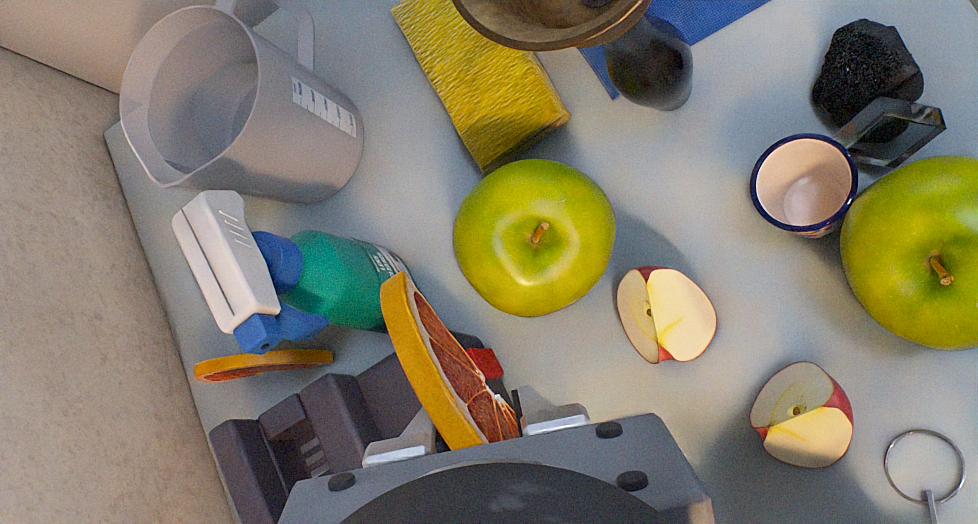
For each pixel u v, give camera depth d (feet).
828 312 1.757
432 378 0.858
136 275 2.347
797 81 1.836
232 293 1.528
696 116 1.901
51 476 1.828
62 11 2.309
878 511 1.682
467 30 2.061
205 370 2.071
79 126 2.454
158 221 2.391
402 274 0.952
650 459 0.656
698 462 1.808
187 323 2.313
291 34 2.313
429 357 0.865
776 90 1.848
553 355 1.946
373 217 2.156
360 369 2.115
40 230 2.138
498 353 1.994
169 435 2.163
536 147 2.025
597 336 1.916
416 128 2.145
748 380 1.793
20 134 2.243
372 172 2.174
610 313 1.912
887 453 1.674
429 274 2.082
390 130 2.170
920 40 1.762
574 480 0.491
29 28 2.316
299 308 1.799
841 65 1.715
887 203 1.460
